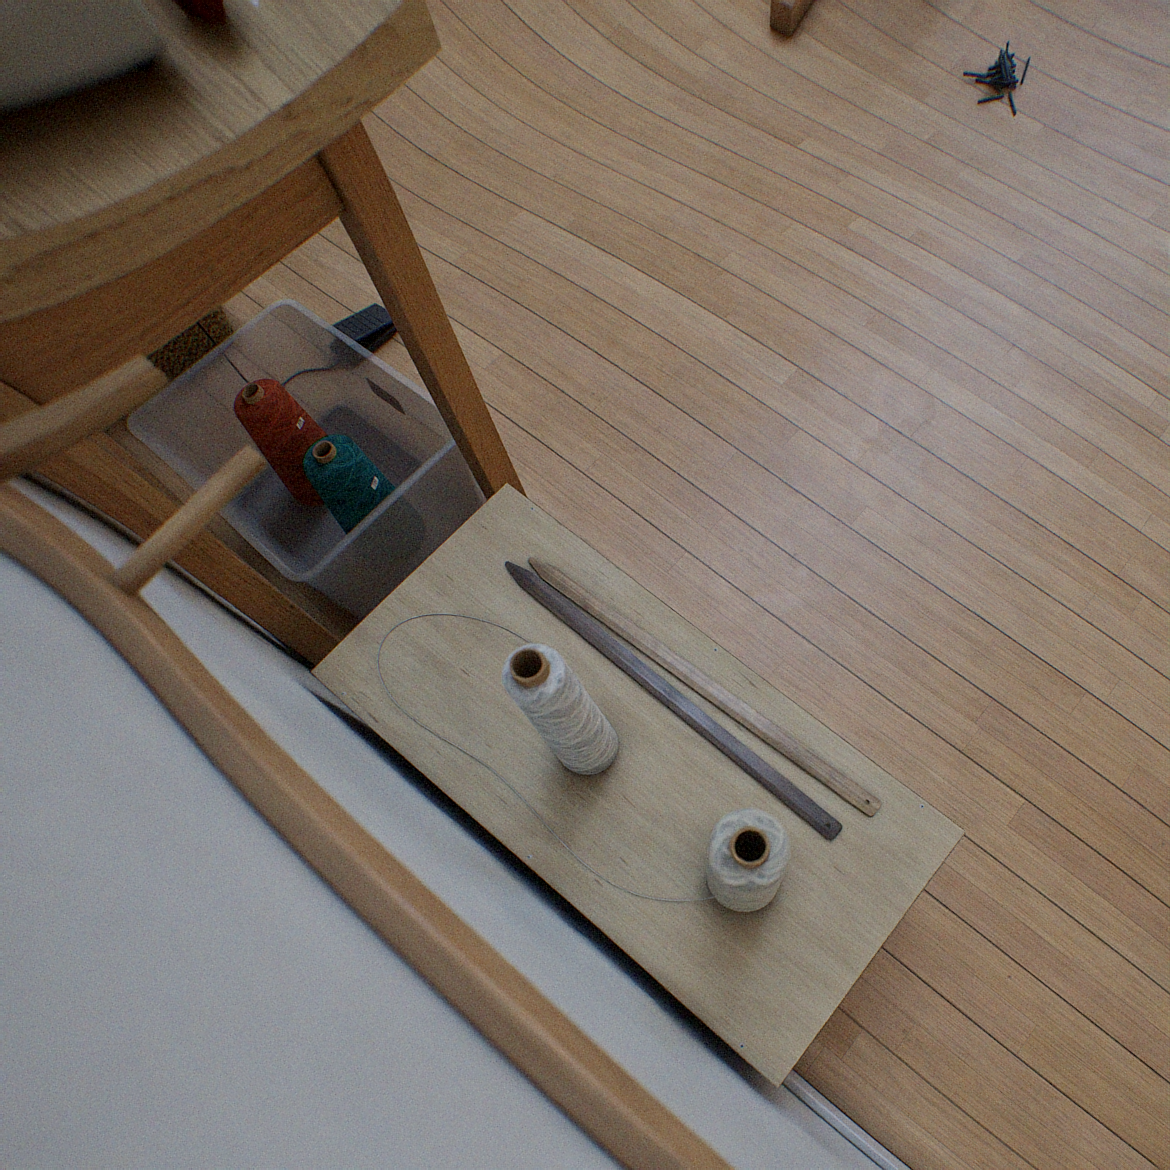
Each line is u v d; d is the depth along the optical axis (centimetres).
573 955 71.1
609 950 93.0
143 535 78.1
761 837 62.1
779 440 154.1
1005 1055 120.5
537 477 151.8
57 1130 13.4
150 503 76.5
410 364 160.6
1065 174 178.9
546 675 64.7
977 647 140.8
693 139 182.4
